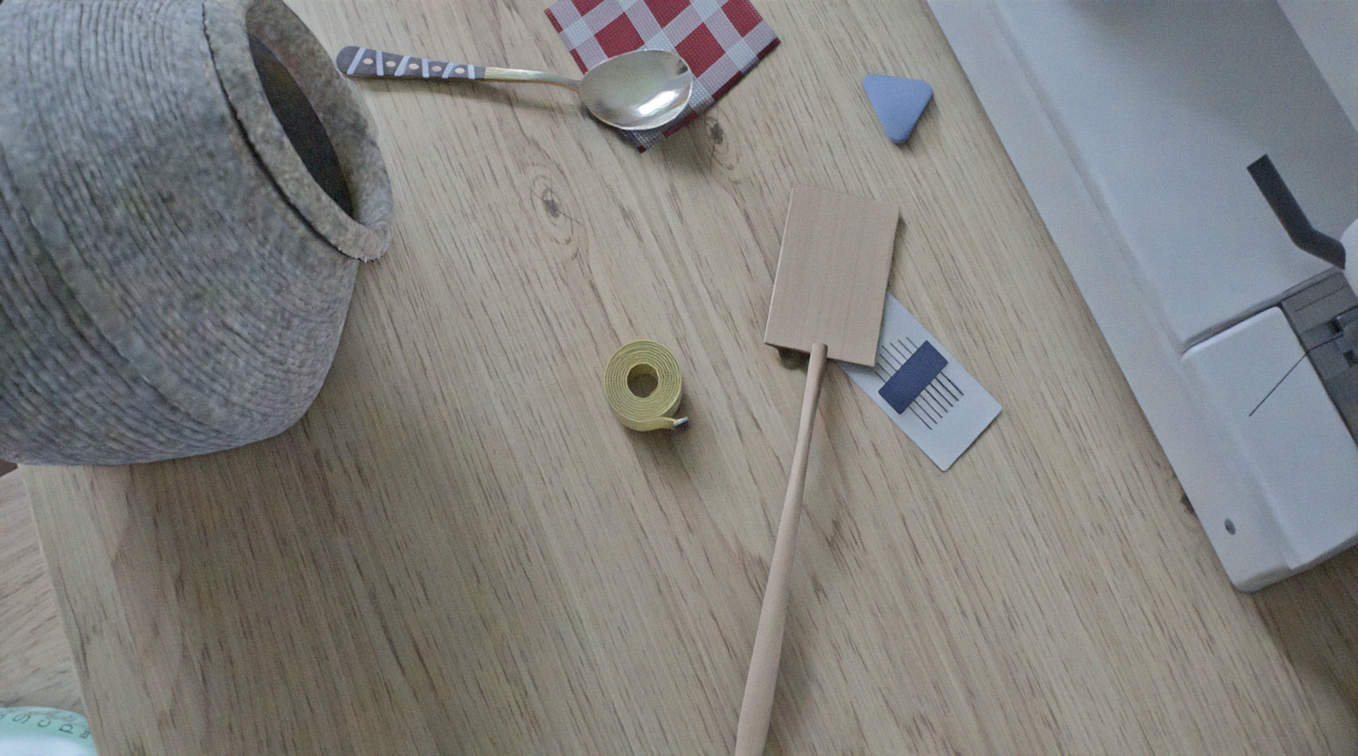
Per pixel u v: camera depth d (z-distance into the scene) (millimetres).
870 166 693
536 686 621
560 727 615
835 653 623
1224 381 570
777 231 683
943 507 642
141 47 509
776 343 660
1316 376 570
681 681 621
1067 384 659
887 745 612
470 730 615
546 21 719
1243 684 617
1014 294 672
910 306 671
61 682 915
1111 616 627
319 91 611
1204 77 610
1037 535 638
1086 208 617
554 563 637
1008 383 659
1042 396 657
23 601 931
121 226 485
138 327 494
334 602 633
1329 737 610
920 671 621
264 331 533
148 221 491
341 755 613
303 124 627
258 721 617
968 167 692
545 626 628
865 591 631
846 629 627
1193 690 617
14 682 915
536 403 659
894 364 661
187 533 643
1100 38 617
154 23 519
